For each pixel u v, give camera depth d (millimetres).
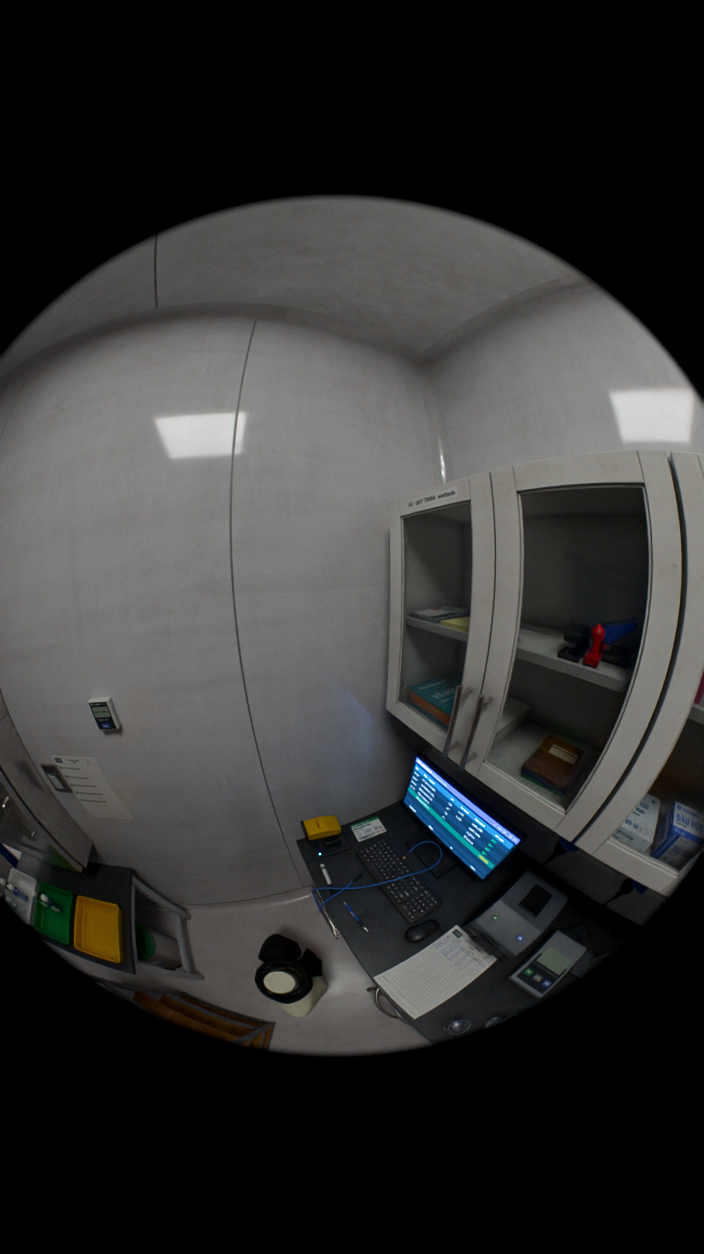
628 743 130
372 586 677
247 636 562
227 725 578
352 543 627
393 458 625
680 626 78
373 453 597
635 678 136
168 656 488
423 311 299
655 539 95
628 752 126
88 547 353
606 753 159
